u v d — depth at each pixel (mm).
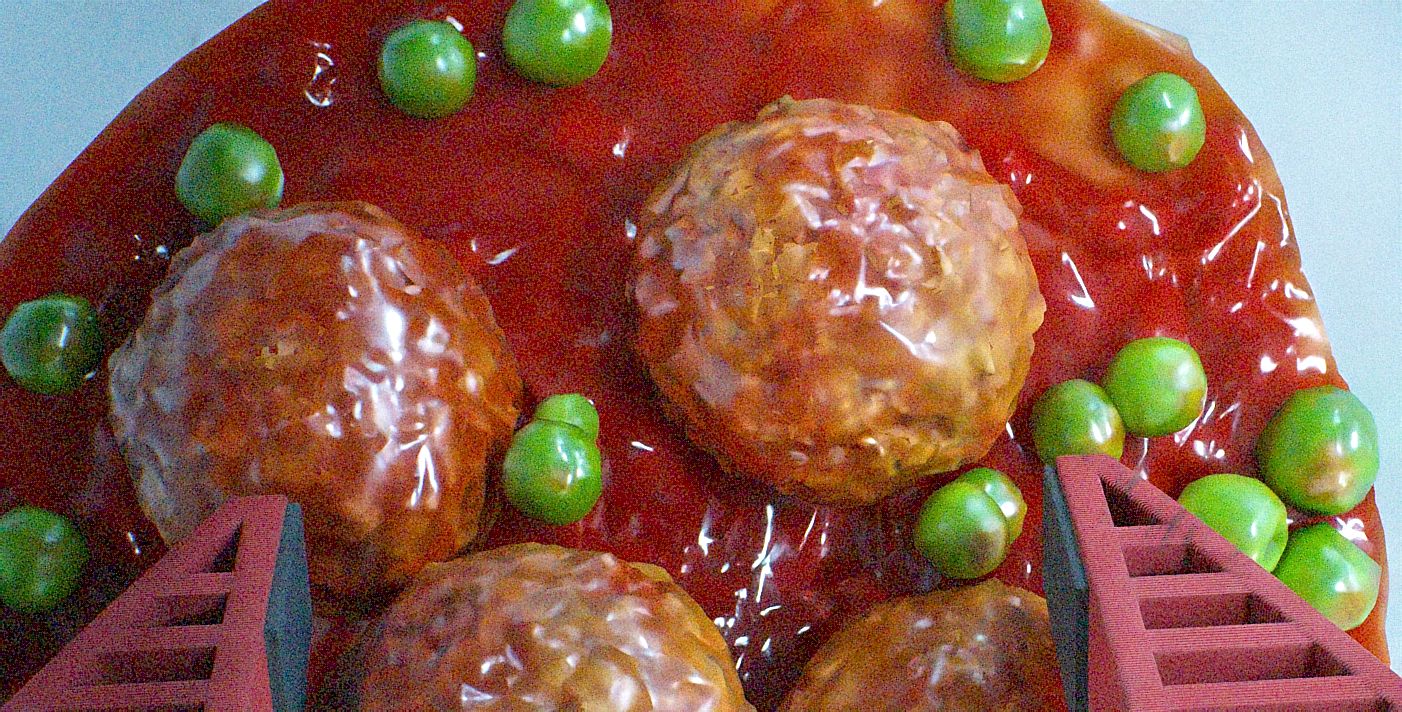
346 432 302
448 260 316
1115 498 302
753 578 328
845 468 313
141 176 329
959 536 314
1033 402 329
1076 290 329
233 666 271
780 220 307
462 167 329
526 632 288
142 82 330
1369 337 330
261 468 302
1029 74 327
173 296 309
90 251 328
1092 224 328
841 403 308
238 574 286
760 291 306
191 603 284
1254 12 326
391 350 305
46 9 325
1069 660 293
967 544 314
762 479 315
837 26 329
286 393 302
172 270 315
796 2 329
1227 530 319
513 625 288
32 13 325
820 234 306
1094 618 283
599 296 327
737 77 329
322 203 314
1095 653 283
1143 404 323
